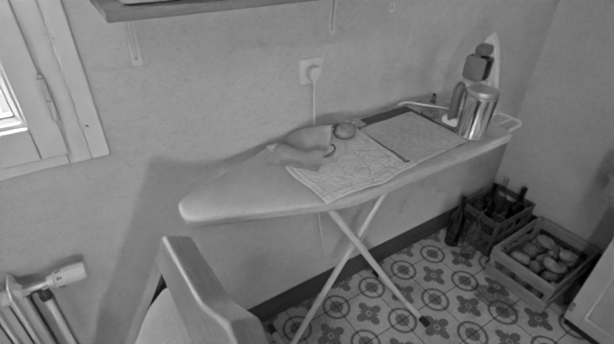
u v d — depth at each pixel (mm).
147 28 843
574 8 1611
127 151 953
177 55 905
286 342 1557
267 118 1130
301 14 1026
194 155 1059
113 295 1143
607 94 1601
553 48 1722
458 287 1797
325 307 1695
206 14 895
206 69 959
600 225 1774
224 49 959
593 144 1699
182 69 927
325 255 1637
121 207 1018
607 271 1376
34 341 988
